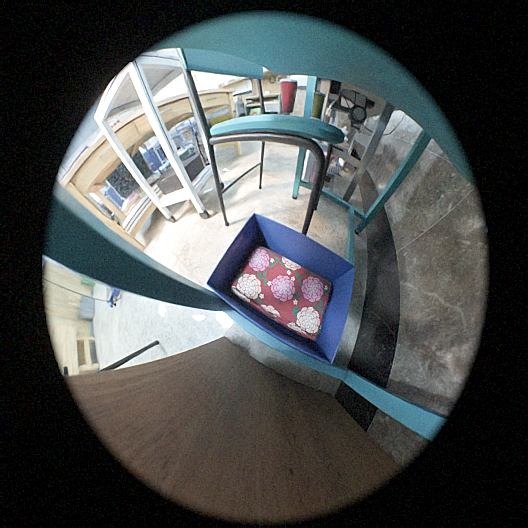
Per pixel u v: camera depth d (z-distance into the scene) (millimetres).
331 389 279
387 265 307
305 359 243
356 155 1011
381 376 143
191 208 701
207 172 526
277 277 388
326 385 290
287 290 365
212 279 285
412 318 128
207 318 414
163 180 373
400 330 158
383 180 385
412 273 167
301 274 383
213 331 395
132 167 200
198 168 486
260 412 123
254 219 371
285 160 968
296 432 91
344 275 318
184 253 542
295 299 350
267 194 691
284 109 176
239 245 354
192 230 605
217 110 1116
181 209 717
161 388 62
